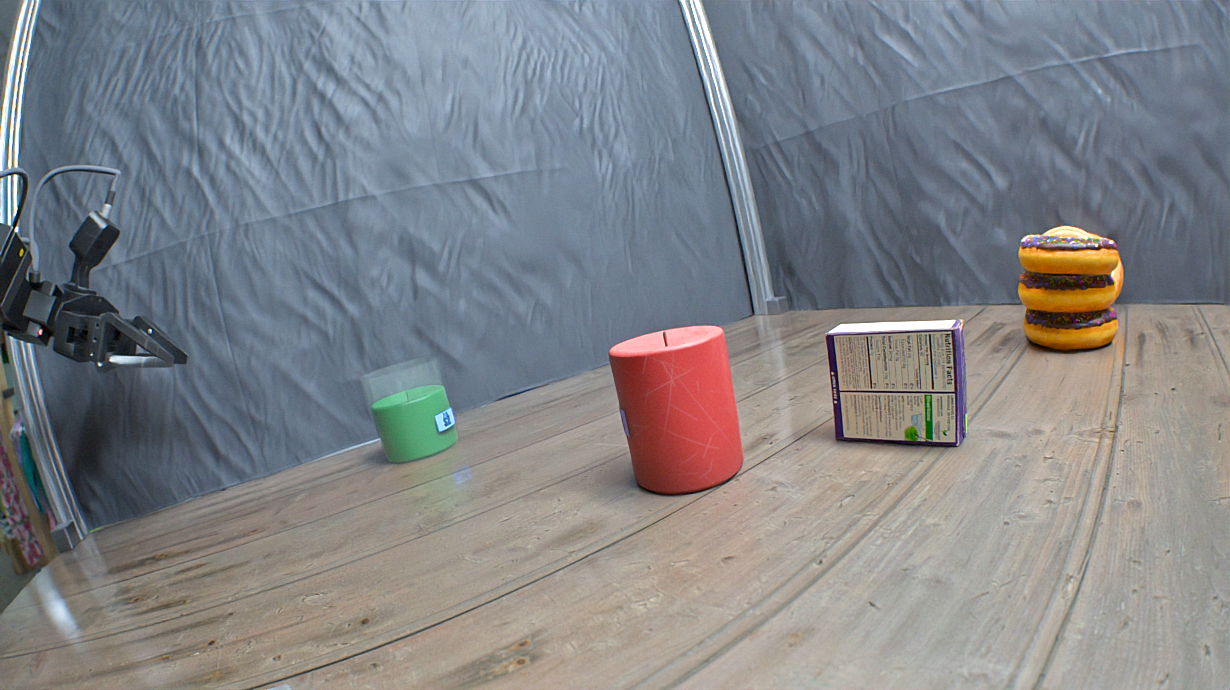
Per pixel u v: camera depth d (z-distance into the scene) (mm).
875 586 168
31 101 304
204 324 479
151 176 429
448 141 628
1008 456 219
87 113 360
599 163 745
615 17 744
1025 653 104
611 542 258
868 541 198
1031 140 442
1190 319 269
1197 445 134
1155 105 275
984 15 426
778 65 737
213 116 460
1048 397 263
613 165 755
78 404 389
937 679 113
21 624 174
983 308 549
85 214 379
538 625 199
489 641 192
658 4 793
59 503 347
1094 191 388
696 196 842
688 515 268
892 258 683
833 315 740
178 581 266
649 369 282
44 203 345
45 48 297
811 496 253
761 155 831
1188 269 297
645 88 781
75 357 300
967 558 161
